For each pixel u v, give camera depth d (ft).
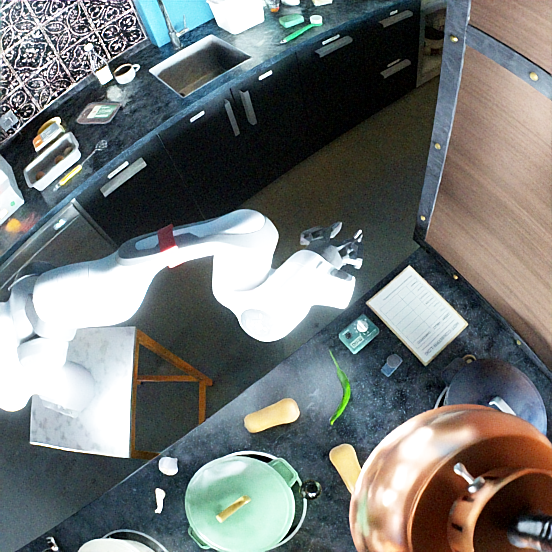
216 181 6.614
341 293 2.520
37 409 3.940
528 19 1.295
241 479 2.774
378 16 5.797
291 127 6.762
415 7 6.059
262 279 2.400
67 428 3.814
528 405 2.636
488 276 3.113
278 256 7.318
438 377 3.308
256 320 2.243
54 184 4.932
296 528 2.975
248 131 6.220
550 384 3.087
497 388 2.728
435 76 8.662
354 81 6.796
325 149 8.113
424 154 7.763
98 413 3.841
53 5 4.272
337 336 3.583
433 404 3.227
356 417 3.289
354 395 3.364
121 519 3.155
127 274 2.109
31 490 6.158
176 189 6.164
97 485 6.113
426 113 8.197
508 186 2.261
